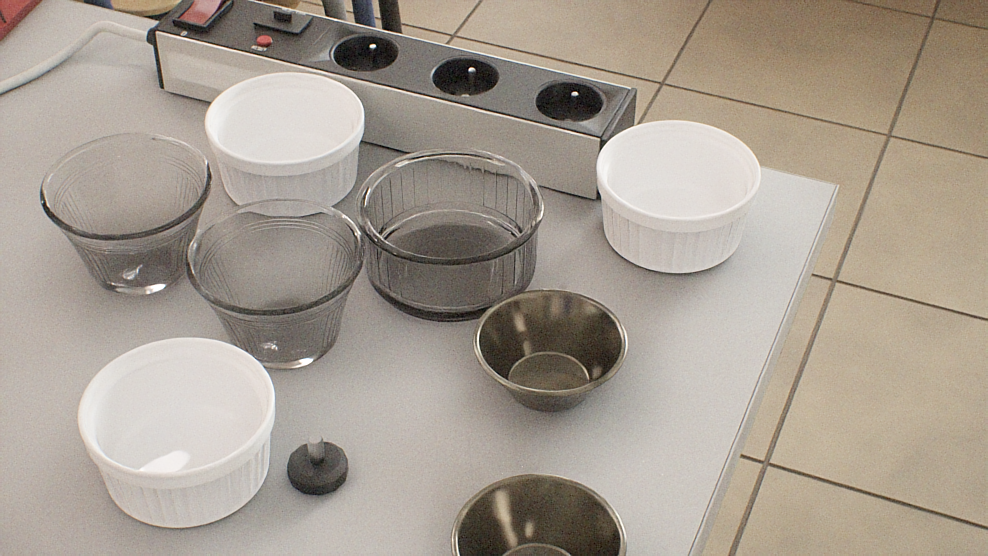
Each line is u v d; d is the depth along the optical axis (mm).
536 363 820
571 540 725
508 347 816
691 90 2304
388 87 929
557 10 2461
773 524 1696
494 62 947
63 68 1023
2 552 728
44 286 865
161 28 973
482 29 2420
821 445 1782
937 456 1770
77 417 792
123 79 1014
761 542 1678
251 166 878
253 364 758
